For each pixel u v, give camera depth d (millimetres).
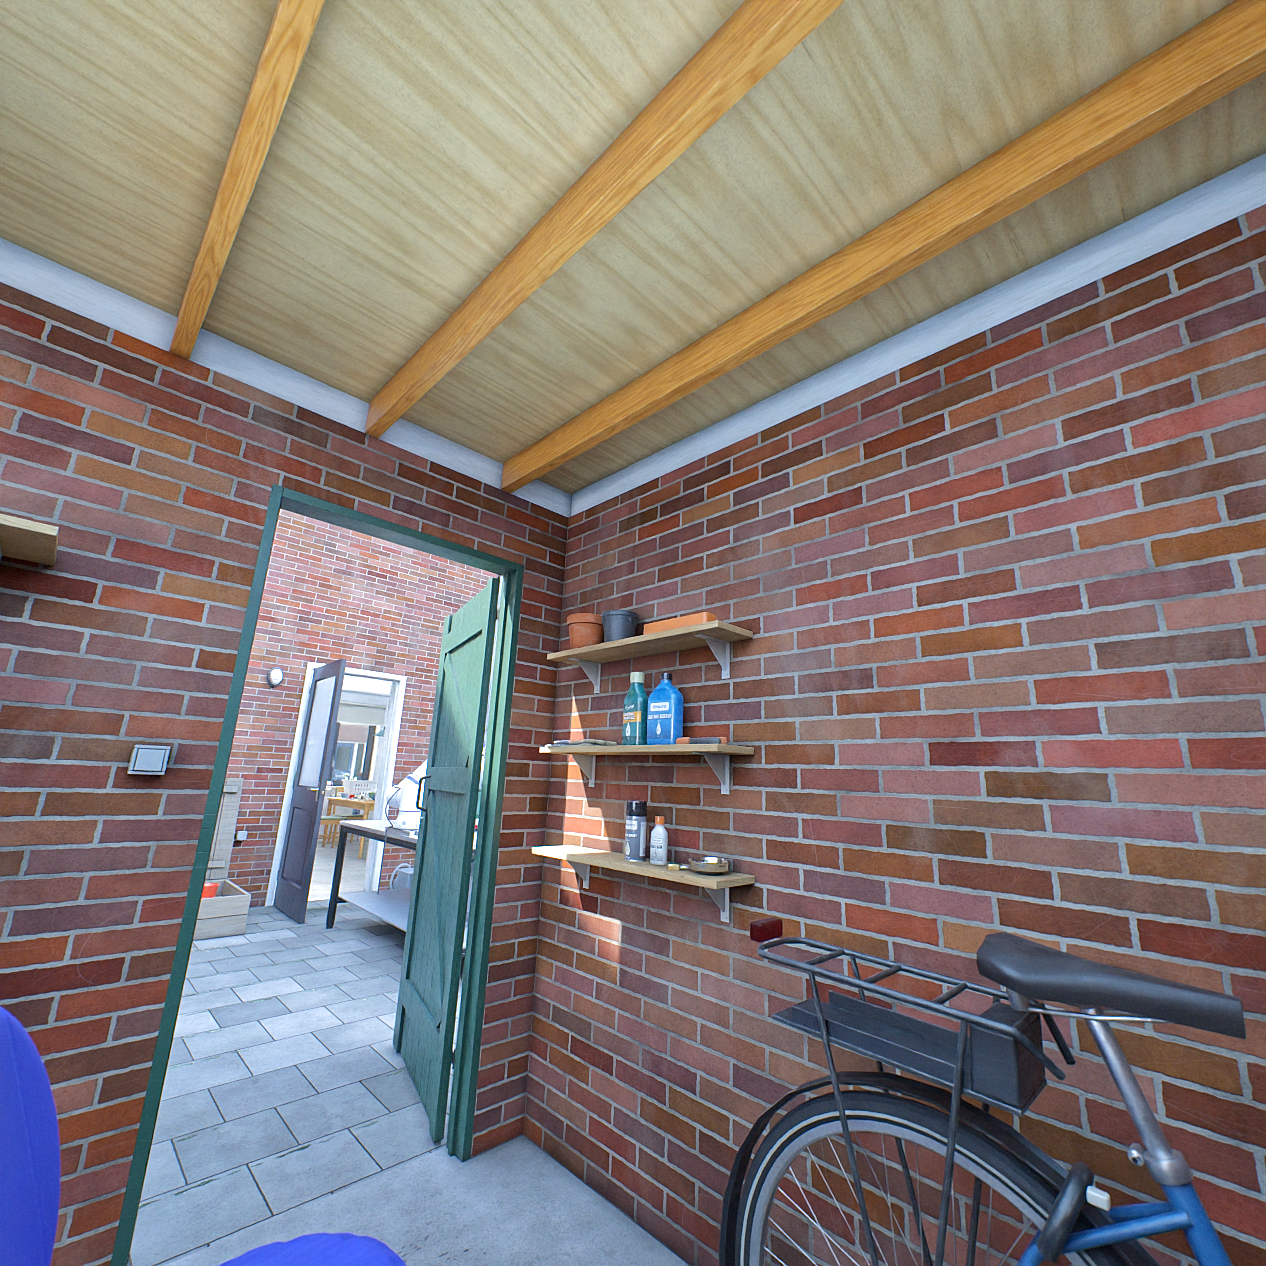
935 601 1408
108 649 1464
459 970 2098
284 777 5454
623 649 1984
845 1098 975
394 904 4395
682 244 1390
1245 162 1165
